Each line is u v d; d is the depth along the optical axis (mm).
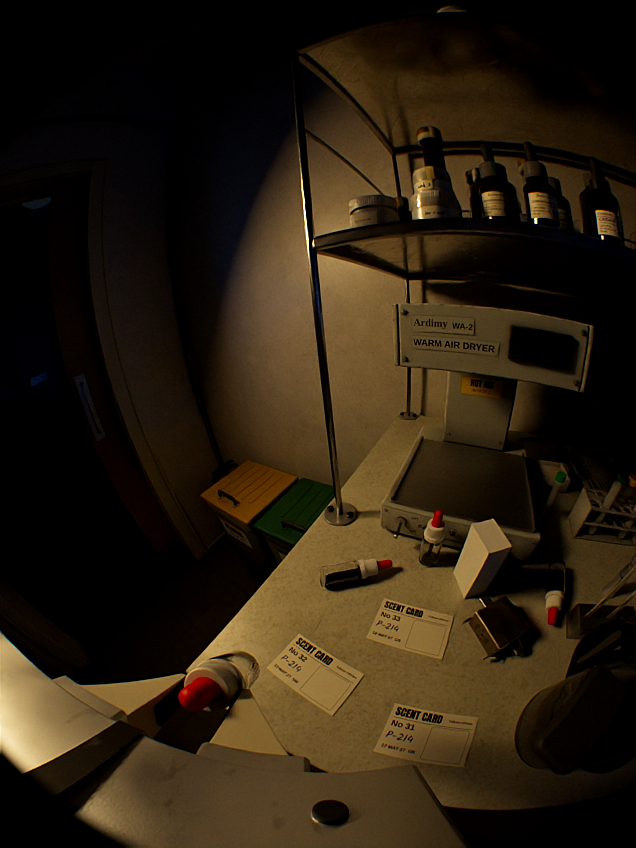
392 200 189
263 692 170
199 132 440
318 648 216
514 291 446
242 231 669
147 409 964
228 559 1339
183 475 1197
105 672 573
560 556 258
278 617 252
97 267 554
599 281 201
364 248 264
